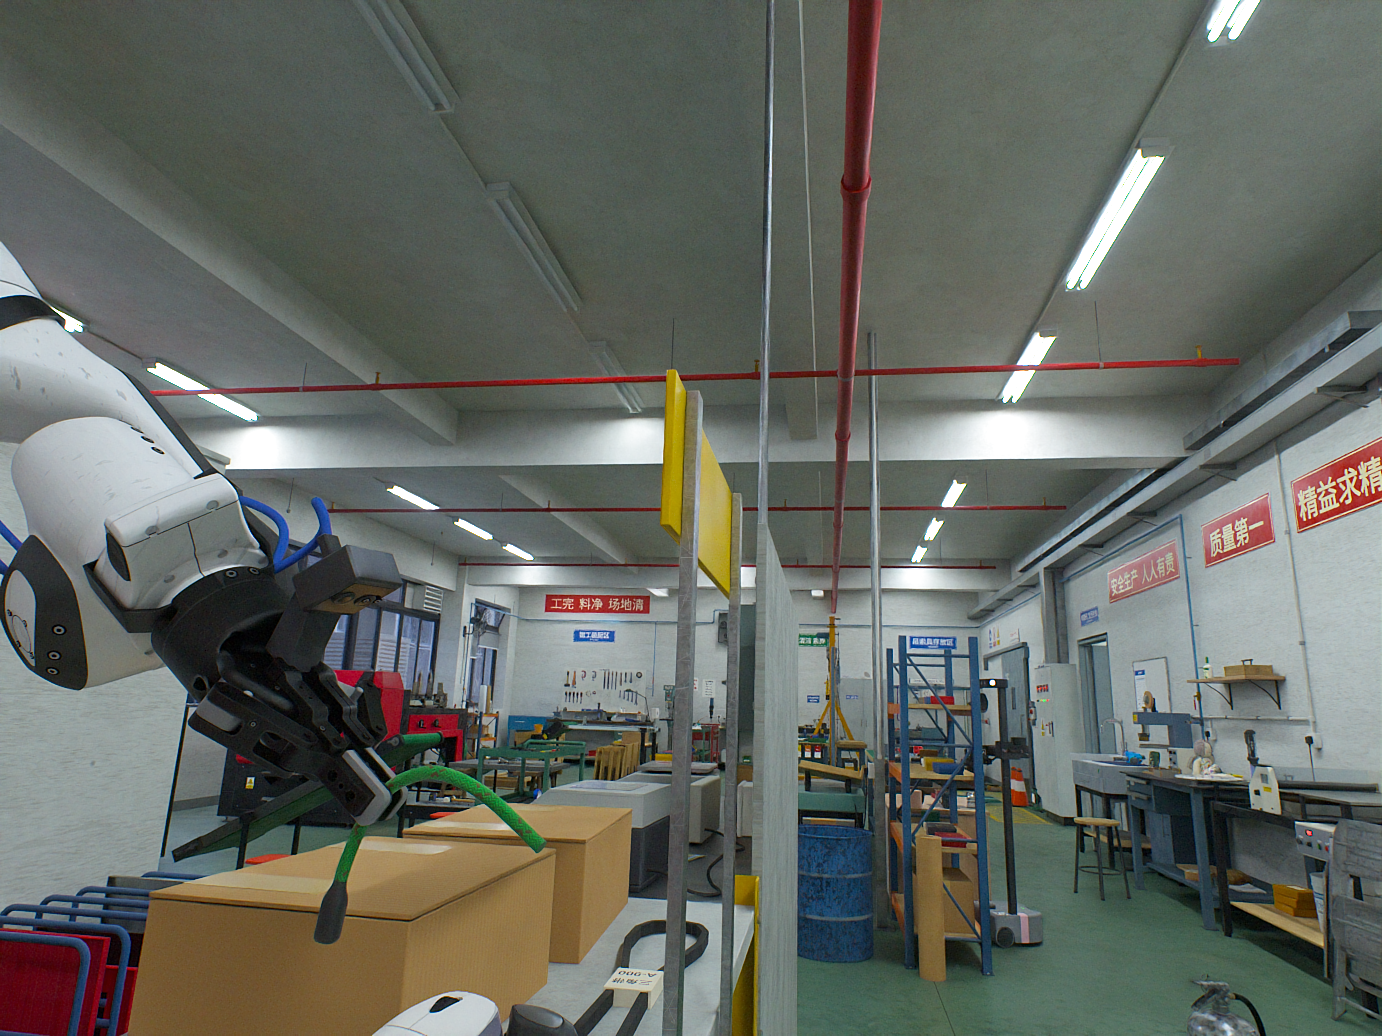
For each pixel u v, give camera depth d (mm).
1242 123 3486
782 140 3220
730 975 786
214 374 6640
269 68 3358
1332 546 4815
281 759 438
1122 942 4582
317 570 471
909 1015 3372
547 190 4101
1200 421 6331
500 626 17061
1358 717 4585
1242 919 5212
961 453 6555
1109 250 4380
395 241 4607
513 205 4131
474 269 4880
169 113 3640
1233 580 5992
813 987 3673
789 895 2203
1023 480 8872
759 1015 1269
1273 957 4385
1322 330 4904
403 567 12781
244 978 608
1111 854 6816
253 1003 602
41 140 3442
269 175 4055
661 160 3846
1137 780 5943
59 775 2925
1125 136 3587
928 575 13454
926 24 3037
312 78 3405
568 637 17198
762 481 1744
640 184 4029
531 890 814
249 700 435
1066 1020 3374
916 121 3537
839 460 6304
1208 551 6369
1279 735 5389
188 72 3394
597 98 3464
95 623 533
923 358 5901
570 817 1122
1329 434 4839
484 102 3509
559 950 923
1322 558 4913
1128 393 6411
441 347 5984
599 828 1032
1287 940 4741
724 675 16529
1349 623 4661
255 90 3484
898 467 6816
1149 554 7538
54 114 3500
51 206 4379
